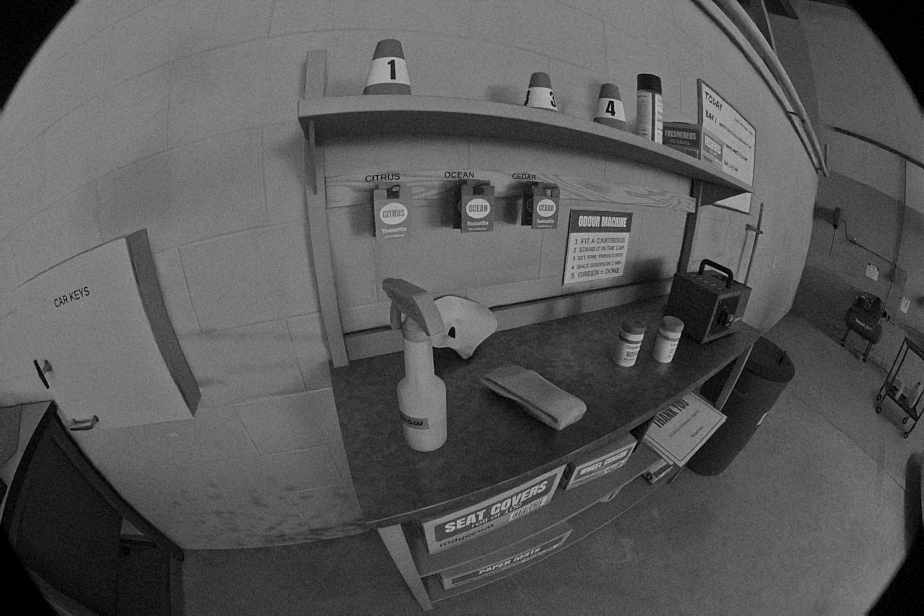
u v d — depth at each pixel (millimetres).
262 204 503
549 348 751
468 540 644
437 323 375
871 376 1520
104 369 372
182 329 520
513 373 594
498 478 429
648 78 499
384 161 564
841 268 2289
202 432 629
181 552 719
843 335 2367
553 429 517
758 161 1147
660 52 640
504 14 472
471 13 453
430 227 665
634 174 817
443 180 595
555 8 490
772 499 938
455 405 575
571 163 723
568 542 929
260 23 312
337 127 380
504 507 624
